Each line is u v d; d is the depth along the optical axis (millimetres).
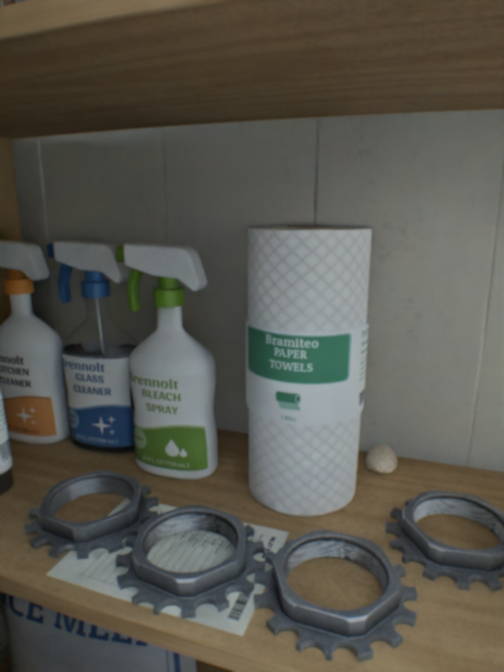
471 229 530
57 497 487
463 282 547
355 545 411
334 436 465
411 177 538
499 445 577
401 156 536
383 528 463
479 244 531
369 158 548
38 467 572
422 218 545
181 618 359
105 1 247
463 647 331
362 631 334
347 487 493
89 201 684
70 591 384
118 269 553
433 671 314
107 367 569
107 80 372
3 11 269
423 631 346
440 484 536
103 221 684
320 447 463
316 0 227
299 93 421
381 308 585
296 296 425
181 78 370
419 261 557
